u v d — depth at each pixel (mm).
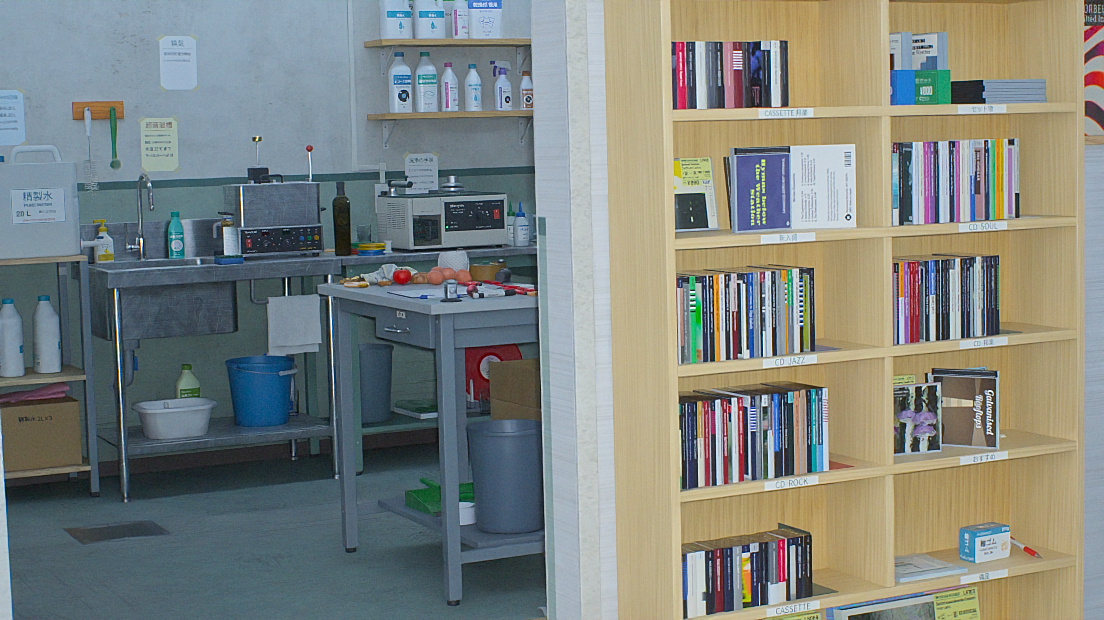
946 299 3385
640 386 3202
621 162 3208
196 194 7564
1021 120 3609
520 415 6037
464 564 5793
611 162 3239
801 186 3303
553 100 3264
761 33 3371
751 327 3200
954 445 3507
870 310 3345
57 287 7339
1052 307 3567
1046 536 3624
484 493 5465
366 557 5924
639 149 3151
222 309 7106
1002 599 3722
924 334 3371
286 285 7680
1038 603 3656
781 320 3230
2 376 6981
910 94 3319
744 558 3229
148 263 7372
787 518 3473
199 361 7620
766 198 3257
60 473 7394
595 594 3309
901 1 3475
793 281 3231
